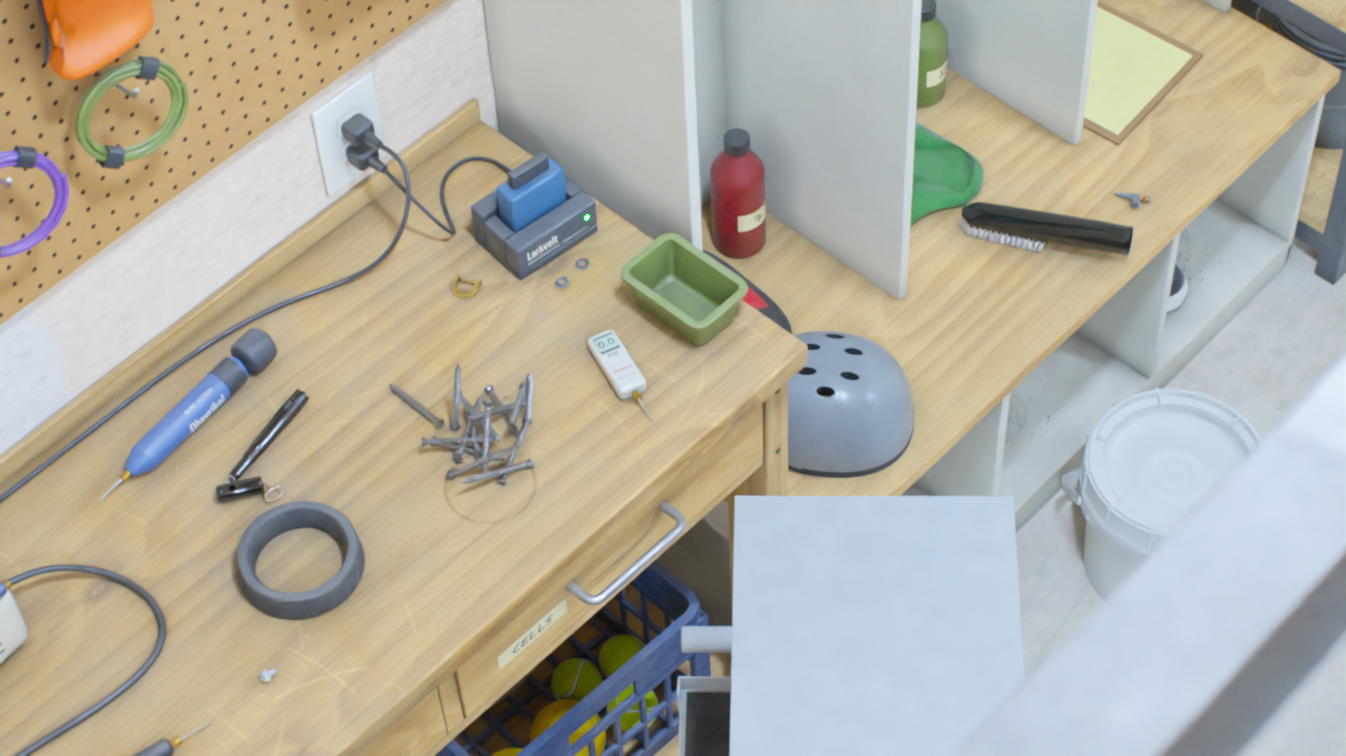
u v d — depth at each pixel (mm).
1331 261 3910
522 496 2631
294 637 2530
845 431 3136
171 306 2738
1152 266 3569
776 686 2258
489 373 2733
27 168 2337
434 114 2915
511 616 2564
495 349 2753
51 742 2461
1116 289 3385
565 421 2690
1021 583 3617
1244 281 3855
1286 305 3921
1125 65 3619
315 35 2640
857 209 3300
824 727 2230
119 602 2562
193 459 2673
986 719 2230
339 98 2756
